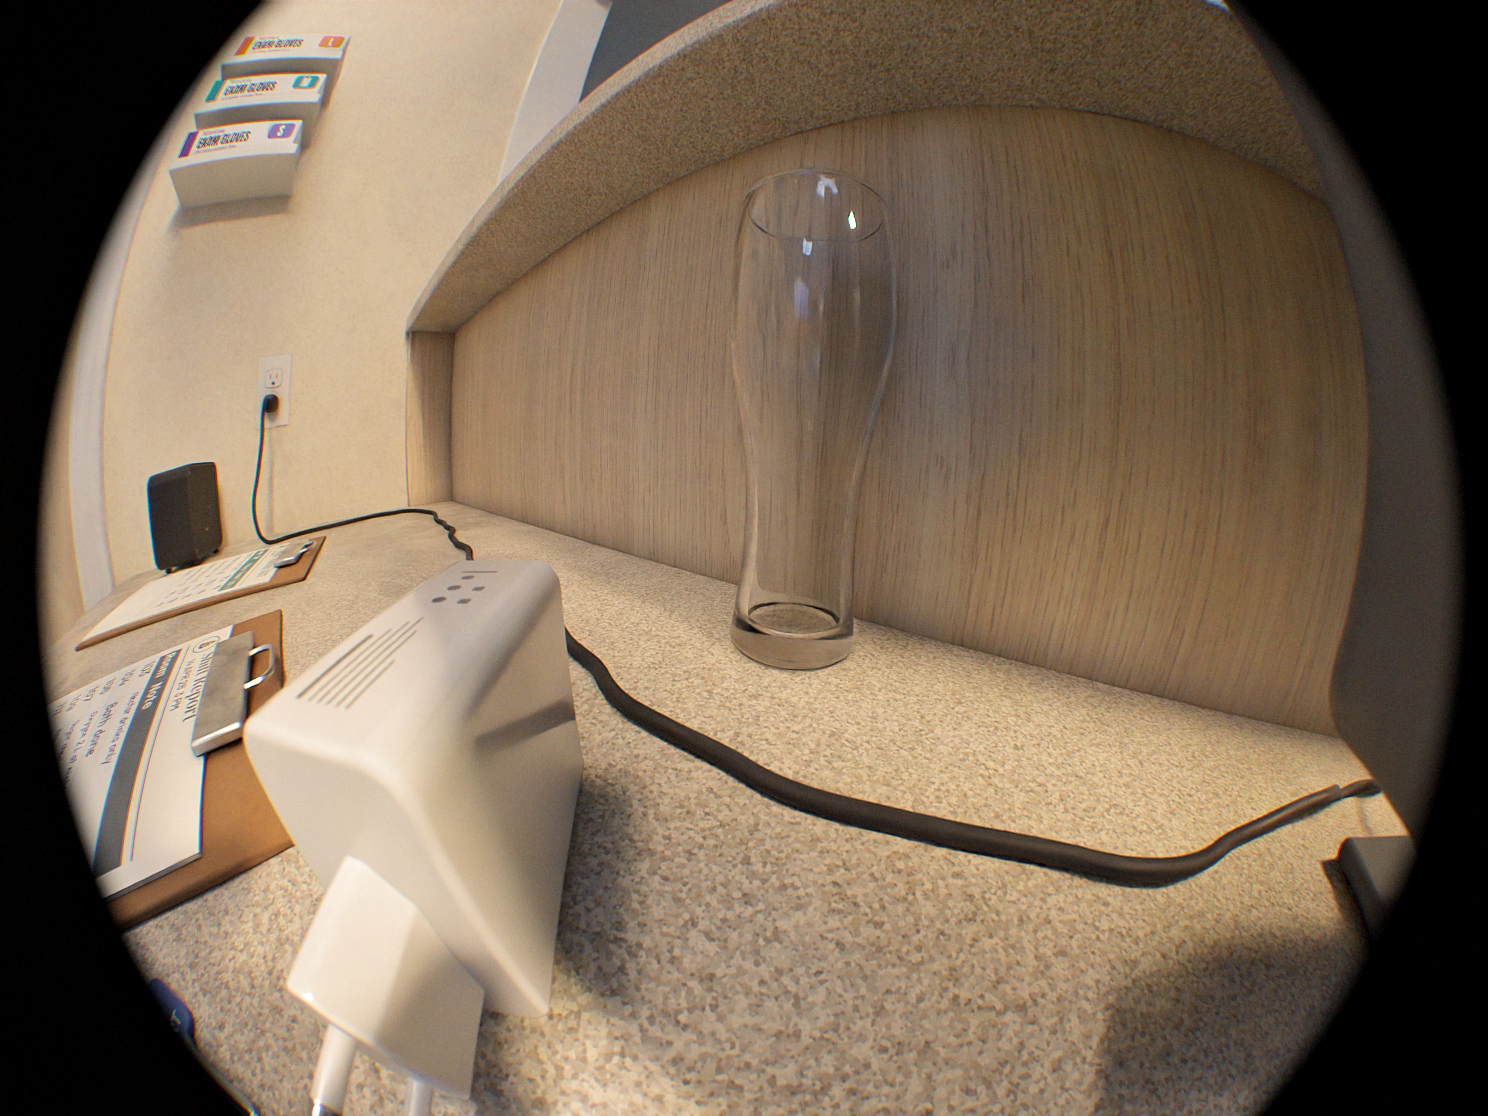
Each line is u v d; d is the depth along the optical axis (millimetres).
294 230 232
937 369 185
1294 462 71
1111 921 50
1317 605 66
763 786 103
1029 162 122
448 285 370
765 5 85
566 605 223
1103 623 156
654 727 123
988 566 189
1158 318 110
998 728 131
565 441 377
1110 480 145
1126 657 150
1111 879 61
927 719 140
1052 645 174
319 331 355
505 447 465
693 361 271
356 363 436
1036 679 164
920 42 91
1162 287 103
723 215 233
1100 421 142
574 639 171
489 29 290
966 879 74
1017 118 114
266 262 211
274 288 247
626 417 319
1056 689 154
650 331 289
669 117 172
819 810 96
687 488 294
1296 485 72
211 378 190
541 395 394
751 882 78
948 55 94
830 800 96
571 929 60
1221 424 100
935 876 77
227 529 275
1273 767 63
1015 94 103
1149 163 79
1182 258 89
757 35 104
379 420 504
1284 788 50
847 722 139
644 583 269
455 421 589
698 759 117
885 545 220
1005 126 120
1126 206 99
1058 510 163
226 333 191
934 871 78
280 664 103
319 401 394
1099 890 60
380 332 457
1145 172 83
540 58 419
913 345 189
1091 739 117
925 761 118
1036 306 147
